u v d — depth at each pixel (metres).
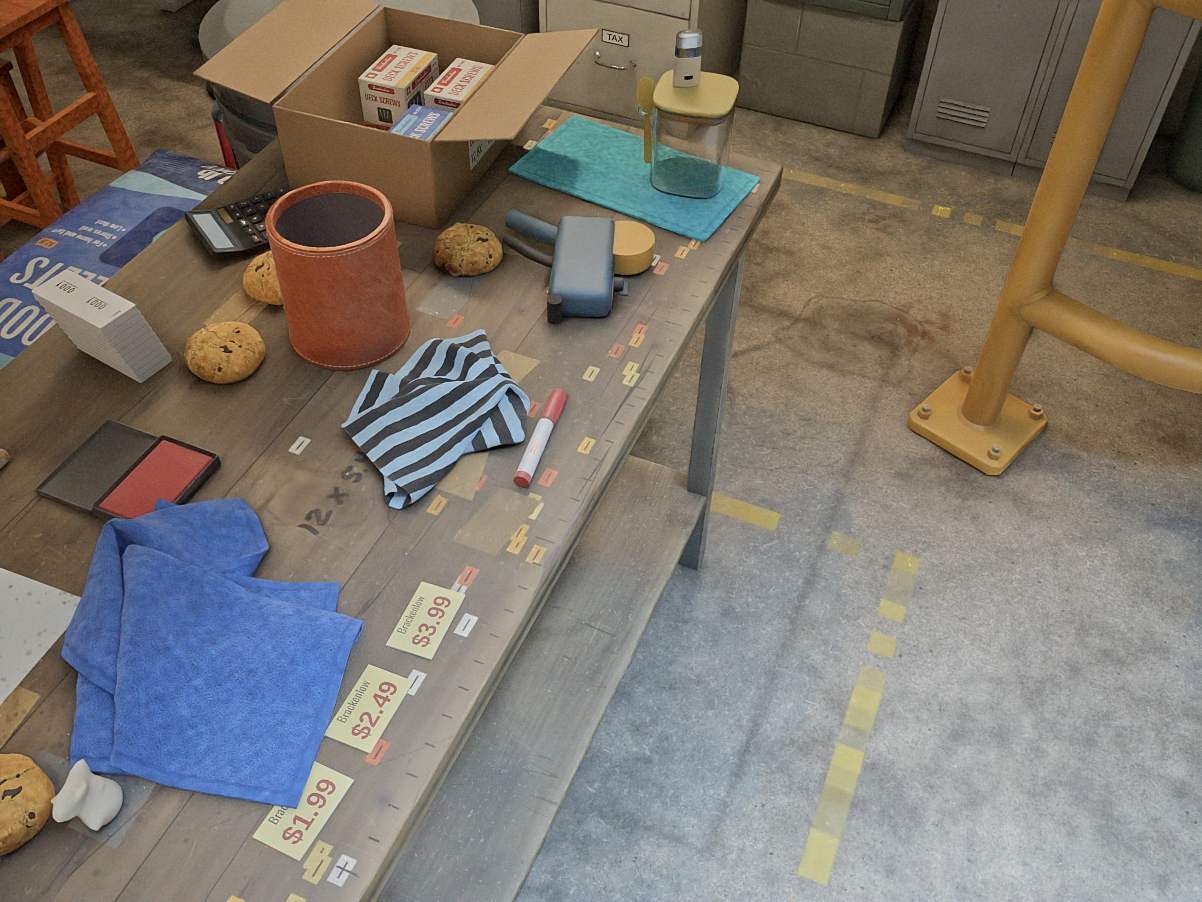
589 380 1.265
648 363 1.287
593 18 3.111
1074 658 2.066
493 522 1.120
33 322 1.599
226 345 1.237
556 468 1.172
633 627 1.825
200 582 1.022
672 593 2.144
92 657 0.969
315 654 0.983
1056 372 2.603
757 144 3.247
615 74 3.203
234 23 1.968
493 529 1.113
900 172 3.164
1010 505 2.318
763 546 2.228
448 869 1.545
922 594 2.157
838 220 2.997
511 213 1.427
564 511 1.132
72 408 1.215
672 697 1.988
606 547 1.938
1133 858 1.808
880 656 2.058
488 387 1.209
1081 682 2.031
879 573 2.189
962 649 2.073
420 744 0.951
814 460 2.392
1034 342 2.674
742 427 2.455
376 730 0.957
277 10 1.540
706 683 2.010
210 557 1.069
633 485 2.037
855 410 2.500
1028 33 2.878
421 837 1.575
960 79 3.026
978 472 2.380
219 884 0.866
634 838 1.809
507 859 1.556
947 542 2.246
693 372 2.573
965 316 2.735
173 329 1.307
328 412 1.220
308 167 1.454
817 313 2.729
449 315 1.337
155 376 1.252
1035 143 3.063
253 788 0.914
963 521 2.285
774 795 1.866
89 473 1.147
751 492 2.325
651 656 2.046
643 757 1.907
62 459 1.163
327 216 1.264
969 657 2.061
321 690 0.972
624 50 3.140
